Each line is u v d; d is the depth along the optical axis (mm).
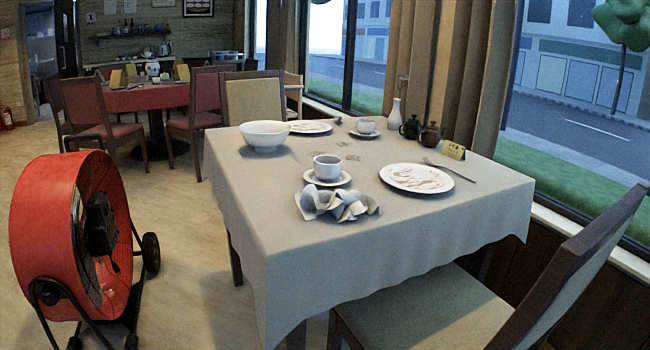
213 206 2151
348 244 597
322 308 618
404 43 1510
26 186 746
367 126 1170
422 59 1453
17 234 682
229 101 1784
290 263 547
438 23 1382
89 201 942
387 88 1684
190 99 2234
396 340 691
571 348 933
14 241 674
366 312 775
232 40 5412
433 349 663
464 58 1246
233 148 1012
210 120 2544
